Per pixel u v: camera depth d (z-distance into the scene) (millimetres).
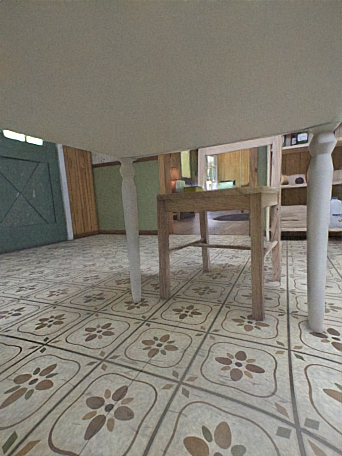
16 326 917
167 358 674
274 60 347
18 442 503
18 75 357
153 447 453
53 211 2883
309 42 328
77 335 820
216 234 2875
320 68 390
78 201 3198
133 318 911
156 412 513
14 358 731
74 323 904
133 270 1030
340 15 304
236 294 1083
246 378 591
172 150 870
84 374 635
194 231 3280
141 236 3073
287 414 507
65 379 624
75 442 478
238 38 295
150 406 527
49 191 2835
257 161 2503
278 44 317
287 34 305
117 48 296
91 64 325
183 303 1015
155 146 793
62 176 2957
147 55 310
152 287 1221
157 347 726
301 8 279
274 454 447
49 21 267
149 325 853
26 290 1299
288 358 656
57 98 418
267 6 265
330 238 2275
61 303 1095
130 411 519
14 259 2103
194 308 964
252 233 827
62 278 1470
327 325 811
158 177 3006
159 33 276
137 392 565
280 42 315
